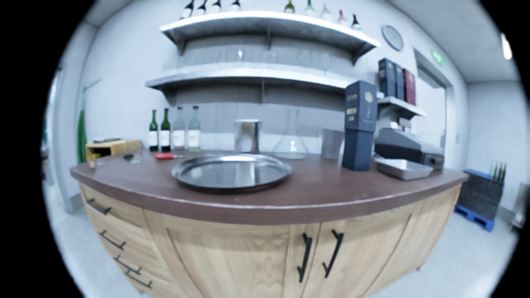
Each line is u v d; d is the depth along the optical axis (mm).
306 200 260
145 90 657
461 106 1239
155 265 261
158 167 354
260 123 616
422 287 442
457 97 1176
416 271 627
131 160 376
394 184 348
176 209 203
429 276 503
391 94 777
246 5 655
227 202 227
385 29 803
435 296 287
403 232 383
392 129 725
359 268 386
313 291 364
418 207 368
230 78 683
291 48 782
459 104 1213
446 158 1470
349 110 506
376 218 329
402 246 406
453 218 1109
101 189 156
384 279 460
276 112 850
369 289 455
